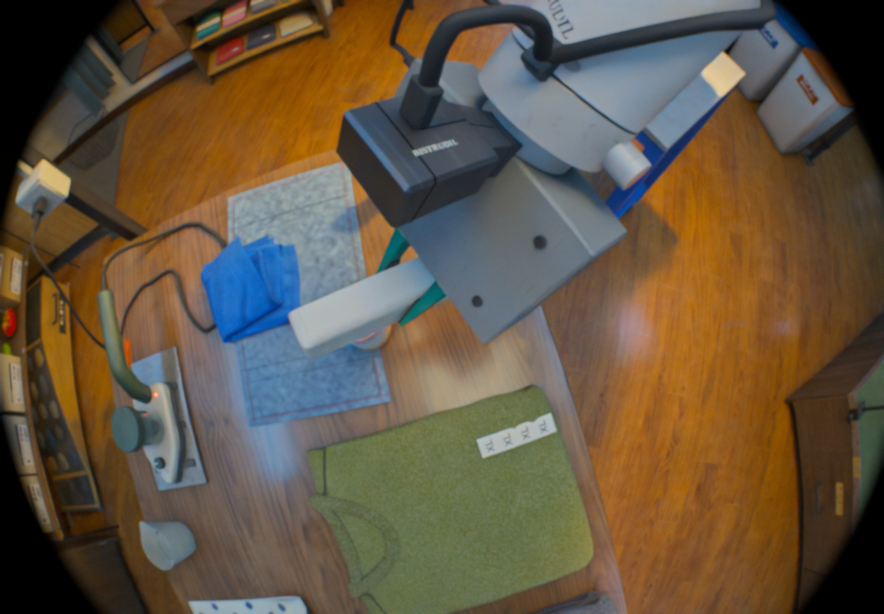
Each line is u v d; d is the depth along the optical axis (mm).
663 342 1303
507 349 496
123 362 397
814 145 1378
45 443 1081
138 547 1134
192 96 1518
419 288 290
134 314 503
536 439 460
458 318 503
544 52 124
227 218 529
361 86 1492
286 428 477
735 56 1444
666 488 1209
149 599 1083
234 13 1236
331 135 1446
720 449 1229
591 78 131
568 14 120
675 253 1363
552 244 181
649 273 1348
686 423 1251
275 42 1462
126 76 1304
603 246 178
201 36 1217
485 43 1543
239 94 1504
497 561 435
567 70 133
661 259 1358
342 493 455
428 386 488
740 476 1206
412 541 445
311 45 1553
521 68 143
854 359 1080
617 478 1221
